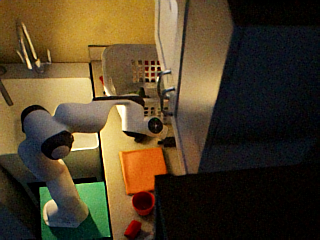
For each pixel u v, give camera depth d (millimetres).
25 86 1929
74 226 1806
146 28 1880
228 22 563
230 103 713
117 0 1705
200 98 847
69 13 1717
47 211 1752
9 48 1829
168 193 745
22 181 2007
